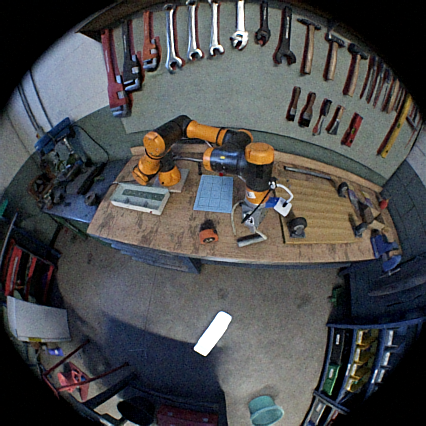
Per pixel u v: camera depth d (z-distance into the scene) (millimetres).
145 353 867
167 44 288
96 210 711
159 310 1132
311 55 218
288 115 565
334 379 365
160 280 1294
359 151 560
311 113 480
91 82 382
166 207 655
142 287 1245
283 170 799
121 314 1066
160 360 843
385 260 386
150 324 1047
